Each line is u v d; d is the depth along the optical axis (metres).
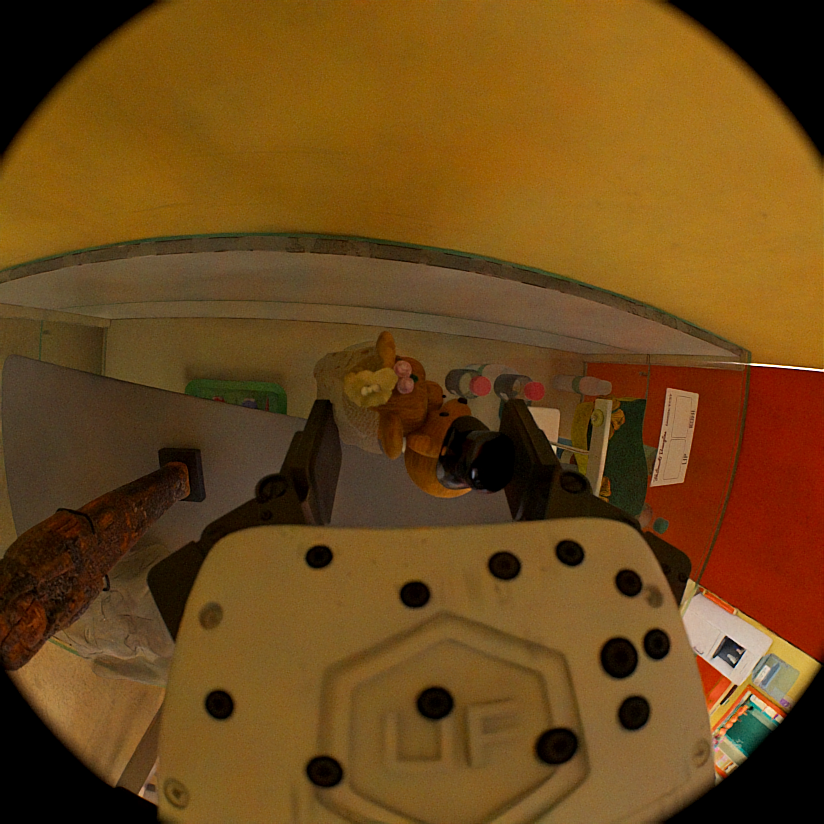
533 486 0.102
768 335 0.223
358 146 0.105
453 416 0.142
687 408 0.288
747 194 0.068
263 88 0.066
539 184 0.120
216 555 0.056
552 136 0.085
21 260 0.137
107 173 0.086
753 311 0.182
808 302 0.115
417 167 0.120
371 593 0.051
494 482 0.114
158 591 0.064
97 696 0.327
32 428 0.165
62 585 0.062
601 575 0.052
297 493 0.095
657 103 0.051
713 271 0.148
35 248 0.129
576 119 0.072
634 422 0.241
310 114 0.083
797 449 0.298
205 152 0.096
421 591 0.051
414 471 0.137
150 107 0.058
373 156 0.113
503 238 0.190
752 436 0.398
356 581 0.053
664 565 0.071
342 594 0.051
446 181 0.130
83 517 0.089
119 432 0.188
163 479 0.162
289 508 0.084
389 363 0.123
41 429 0.168
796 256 0.082
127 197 0.114
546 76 0.057
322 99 0.076
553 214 0.145
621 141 0.076
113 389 0.183
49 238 0.124
